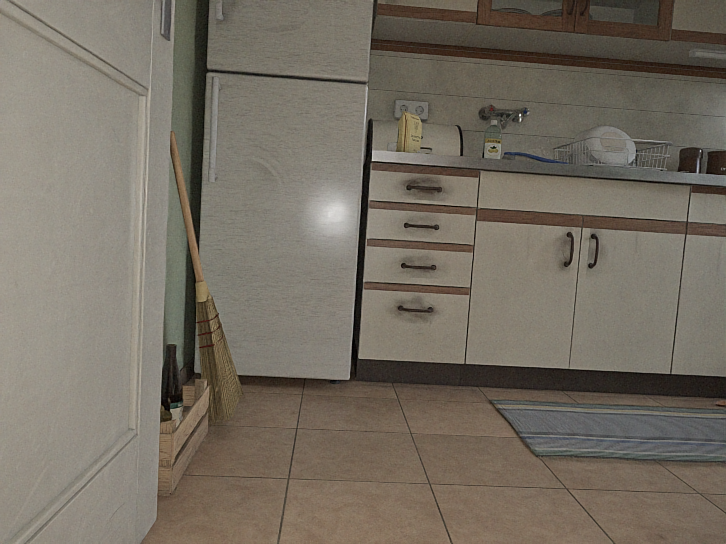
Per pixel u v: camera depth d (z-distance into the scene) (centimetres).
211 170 195.6
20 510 67.3
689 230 222.1
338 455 153.6
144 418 103.8
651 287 223.2
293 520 119.2
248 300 206.1
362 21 200.3
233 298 205.7
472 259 220.0
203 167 201.5
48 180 69.0
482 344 221.3
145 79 94.3
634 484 147.3
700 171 262.6
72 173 74.7
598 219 219.7
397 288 217.5
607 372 231.4
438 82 266.7
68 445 78.3
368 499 130.3
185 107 190.6
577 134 246.6
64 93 71.5
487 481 143.5
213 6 197.0
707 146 276.4
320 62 200.6
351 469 145.4
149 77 96.0
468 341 220.9
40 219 67.7
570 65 269.4
